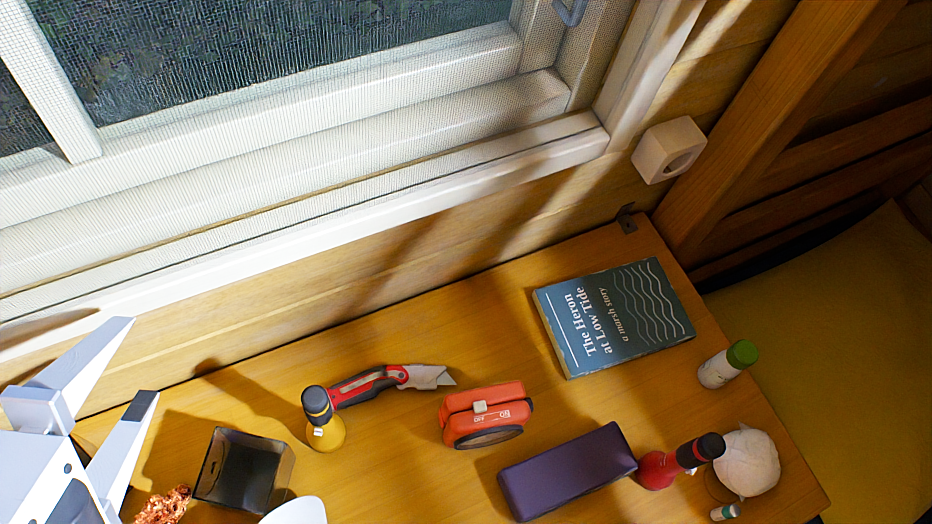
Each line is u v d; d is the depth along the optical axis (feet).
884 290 3.708
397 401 2.492
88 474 1.349
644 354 2.652
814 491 2.456
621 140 2.009
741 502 2.414
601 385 2.601
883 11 1.757
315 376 2.510
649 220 3.030
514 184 1.949
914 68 3.113
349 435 2.411
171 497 2.151
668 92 2.180
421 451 2.407
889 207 4.397
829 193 3.779
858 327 3.568
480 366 2.594
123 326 1.399
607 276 2.786
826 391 3.421
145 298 1.595
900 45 2.754
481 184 1.858
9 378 1.894
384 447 2.401
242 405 2.426
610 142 1.991
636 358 2.674
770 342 3.615
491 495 2.351
